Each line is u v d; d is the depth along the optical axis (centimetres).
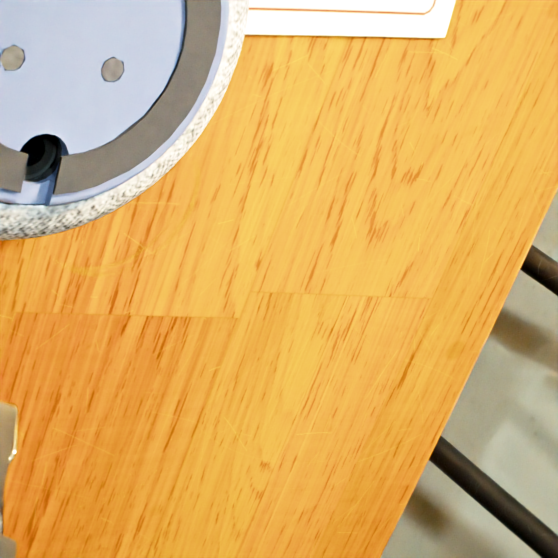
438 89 47.0
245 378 49.8
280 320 49.1
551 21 48.1
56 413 45.8
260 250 46.7
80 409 46.3
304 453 54.0
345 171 46.8
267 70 42.6
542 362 109.4
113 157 25.3
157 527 51.7
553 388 108.3
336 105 44.9
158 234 43.9
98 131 24.9
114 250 43.3
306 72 43.5
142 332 45.9
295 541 56.9
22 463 46.2
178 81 25.4
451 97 47.5
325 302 49.8
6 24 23.0
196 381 48.5
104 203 26.3
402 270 51.1
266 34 41.8
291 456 53.6
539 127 50.8
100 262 43.3
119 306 44.7
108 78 24.6
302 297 49.0
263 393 50.7
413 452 57.8
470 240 52.2
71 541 49.6
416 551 120.8
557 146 52.0
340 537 58.5
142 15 24.4
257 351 49.3
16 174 24.2
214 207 44.5
